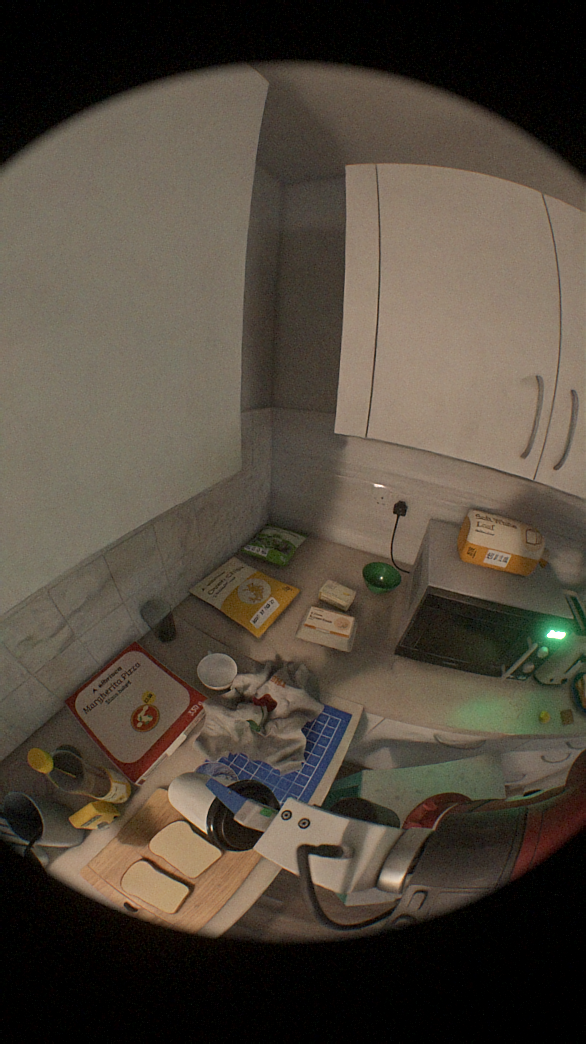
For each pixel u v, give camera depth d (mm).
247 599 721
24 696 269
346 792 623
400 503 861
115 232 95
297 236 639
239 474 890
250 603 710
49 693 332
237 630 681
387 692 510
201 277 183
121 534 195
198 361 222
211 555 849
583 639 333
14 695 246
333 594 770
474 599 458
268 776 334
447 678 519
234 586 759
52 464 129
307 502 1071
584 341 230
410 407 490
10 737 195
